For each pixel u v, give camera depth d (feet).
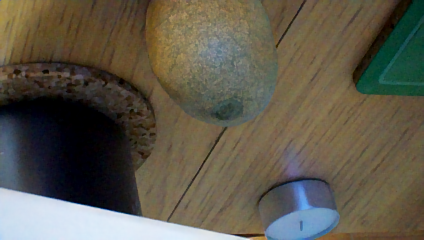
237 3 0.870
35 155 0.986
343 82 1.170
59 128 1.016
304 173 1.367
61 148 1.000
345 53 1.114
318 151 1.316
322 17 1.043
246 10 0.874
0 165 0.980
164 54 0.859
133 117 1.115
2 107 1.026
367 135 1.303
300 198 1.359
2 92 1.021
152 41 0.878
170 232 0.182
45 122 1.015
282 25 1.042
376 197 1.489
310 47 1.090
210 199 1.383
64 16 0.958
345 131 1.281
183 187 1.334
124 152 1.080
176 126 1.187
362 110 1.240
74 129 1.024
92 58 1.030
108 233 0.176
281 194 1.372
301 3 1.014
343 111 1.233
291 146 1.289
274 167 1.333
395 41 1.077
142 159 1.206
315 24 1.052
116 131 1.084
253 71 0.862
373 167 1.394
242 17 0.863
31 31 0.969
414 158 1.394
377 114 1.257
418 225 1.631
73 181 0.979
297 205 1.353
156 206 1.371
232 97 0.866
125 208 1.013
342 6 1.032
